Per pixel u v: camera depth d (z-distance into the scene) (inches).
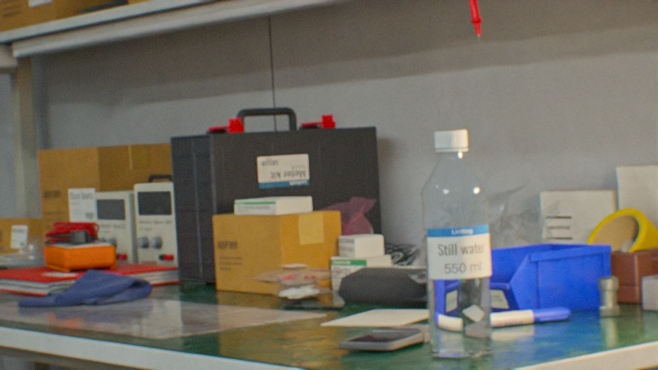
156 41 131.17
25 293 99.49
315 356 62.98
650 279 71.61
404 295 80.63
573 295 74.05
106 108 138.56
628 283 75.44
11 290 101.32
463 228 59.39
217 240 95.02
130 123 135.39
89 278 93.25
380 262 89.52
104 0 121.11
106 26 113.98
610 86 91.32
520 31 96.97
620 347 60.51
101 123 139.44
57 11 118.78
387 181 108.19
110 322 79.57
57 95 145.75
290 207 92.06
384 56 107.61
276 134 100.20
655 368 63.65
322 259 91.01
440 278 59.67
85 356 73.66
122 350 70.81
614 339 62.85
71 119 143.85
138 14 109.12
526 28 96.54
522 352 60.70
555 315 69.83
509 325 69.42
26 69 145.44
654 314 70.42
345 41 110.93
